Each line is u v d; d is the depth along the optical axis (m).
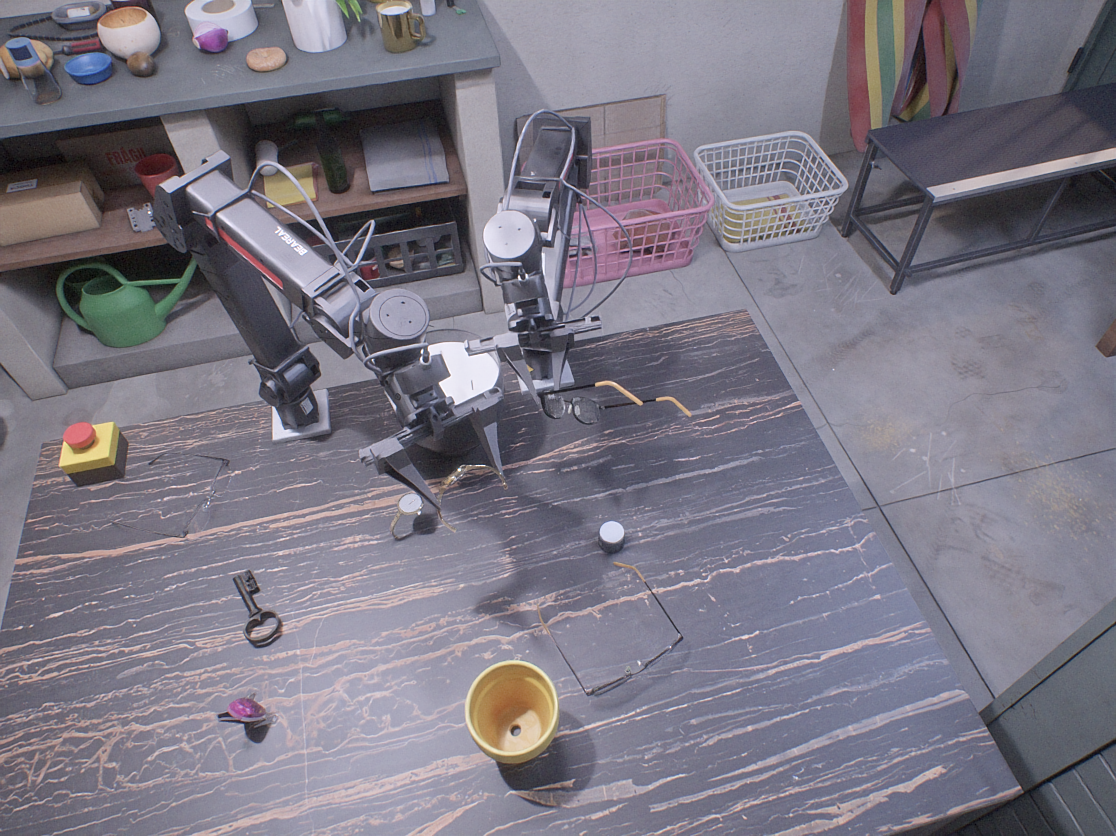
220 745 0.918
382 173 2.160
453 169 2.205
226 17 1.851
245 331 1.053
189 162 1.868
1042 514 1.989
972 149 2.333
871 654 0.975
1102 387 2.256
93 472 1.141
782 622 1.004
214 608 1.029
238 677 0.970
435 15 1.958
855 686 0.950
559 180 1.008
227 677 0.970
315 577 1.056
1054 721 1.095
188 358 2.340
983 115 2.452
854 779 0.883
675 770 0.893
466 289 2.418
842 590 1.031
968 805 0.864
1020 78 2.982
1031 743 1.154
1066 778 1.109
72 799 0.883
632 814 0.864
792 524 1.096
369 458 0.830
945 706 0.933
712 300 2.515
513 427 1.214
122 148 2.097
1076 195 2.839
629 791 0.880
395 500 1.132
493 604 1.027
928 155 2.316
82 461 1.120
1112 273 2.567
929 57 2.623
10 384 2.332
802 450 1.177
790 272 2.595
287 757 0.909
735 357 1.301
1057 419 2.184
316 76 1.771
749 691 0.949
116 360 2.278
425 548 1.081
